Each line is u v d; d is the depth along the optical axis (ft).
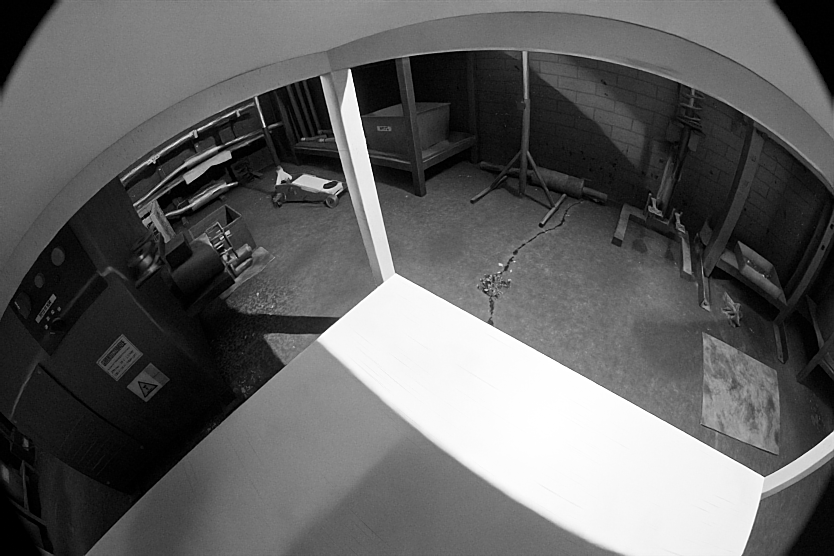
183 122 0.849
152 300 1.807
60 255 0.758
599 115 3.666
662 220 3.432
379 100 6.971
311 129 8.933
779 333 1.637
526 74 3.137
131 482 1.580
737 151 1.958
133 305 1.430
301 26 0.496
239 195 7.280
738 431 1.267
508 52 3.976
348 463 1.433
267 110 7.960
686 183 3.098
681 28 0.226
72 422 0.915
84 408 1.059
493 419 1.530
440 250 3.947
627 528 0.845
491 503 1.178
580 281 3.190
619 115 3.390
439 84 5.479
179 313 2.450
